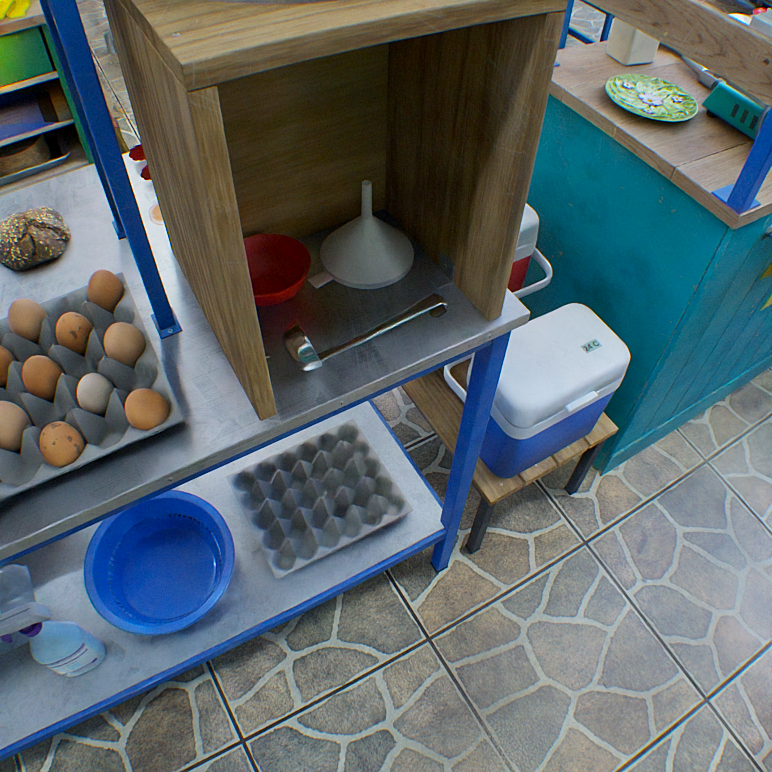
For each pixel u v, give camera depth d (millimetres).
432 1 417
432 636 1351
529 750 1204
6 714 997
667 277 1140
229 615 1133
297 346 656
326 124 722
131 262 803
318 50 391
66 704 1016
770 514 1538
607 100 1124
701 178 979
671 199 1055
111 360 649
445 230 752
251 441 653
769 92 797
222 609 1139
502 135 579
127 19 463
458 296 775
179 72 364
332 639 1341
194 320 742
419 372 754
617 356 1131
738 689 1272
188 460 627
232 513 1260
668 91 1133
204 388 682
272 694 1263
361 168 800
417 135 716
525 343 1144
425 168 732
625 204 1160
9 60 1599
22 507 587
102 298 711
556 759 1193
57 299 724
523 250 1273
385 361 711
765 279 1225
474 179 652
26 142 2009
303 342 655
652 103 1099
